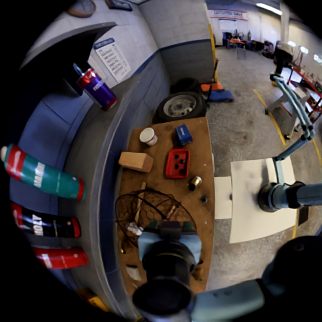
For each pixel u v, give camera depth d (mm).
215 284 471
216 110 1756
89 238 97
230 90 1921
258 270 388
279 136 1194
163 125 711
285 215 269
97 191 158
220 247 823
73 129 311
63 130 256
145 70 987
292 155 988
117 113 238
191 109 972
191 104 997
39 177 51
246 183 436
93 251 84
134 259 336
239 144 1369
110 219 441
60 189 91
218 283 471
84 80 152
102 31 116
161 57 1526
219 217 1019
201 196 449
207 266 261
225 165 1304
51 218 54
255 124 1421
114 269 250
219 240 879
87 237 99
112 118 227
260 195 363
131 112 785
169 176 506
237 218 373
